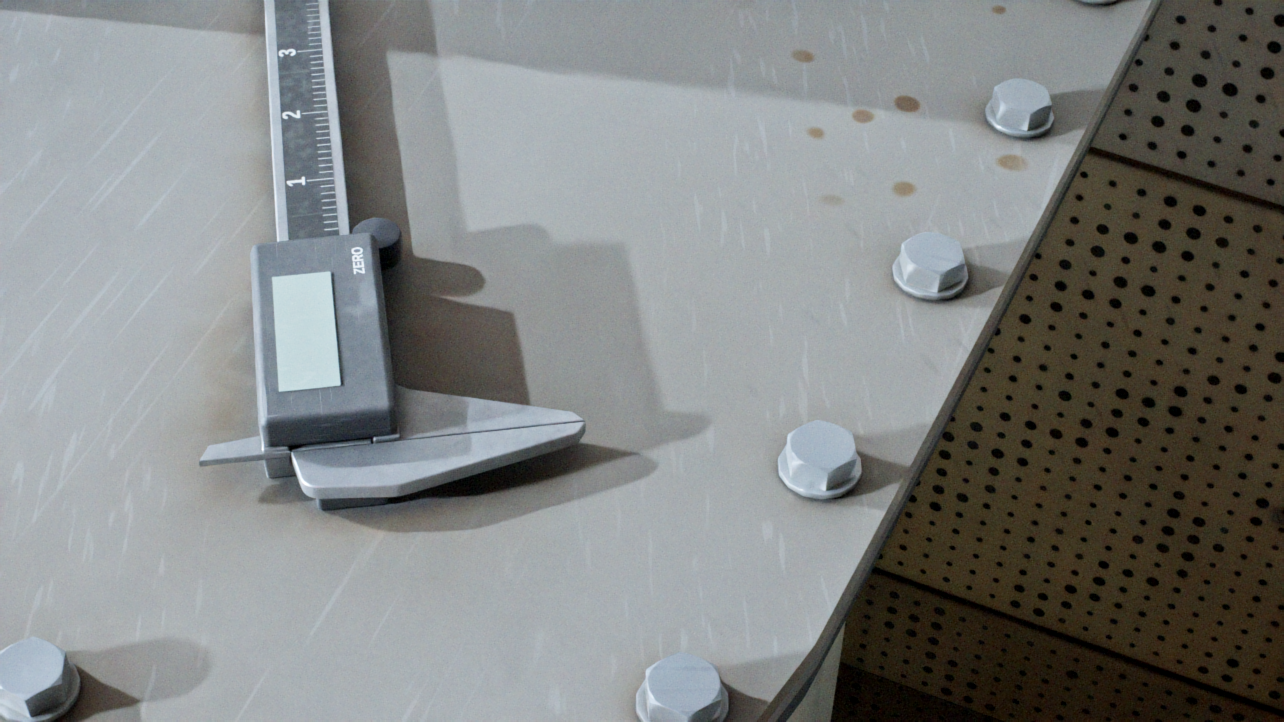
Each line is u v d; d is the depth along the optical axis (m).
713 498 0.405
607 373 0.430
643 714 0.365
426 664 0.374
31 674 0.359
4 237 0.456
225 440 0.413
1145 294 0.889
